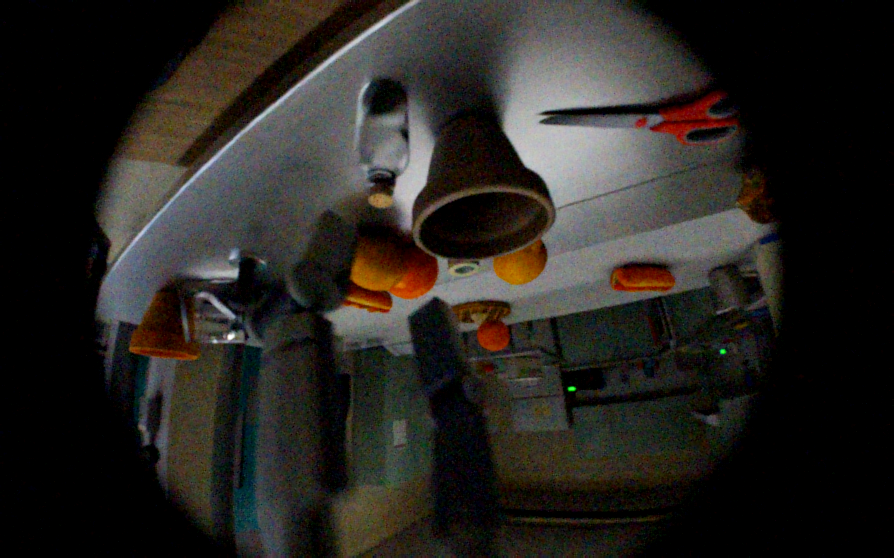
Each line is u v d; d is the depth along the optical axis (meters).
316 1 0.269
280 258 0.484
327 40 0.310
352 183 0.329
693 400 3.747
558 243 0.492
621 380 4.261
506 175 0.198
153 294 0.598
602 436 3.938
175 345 0.543
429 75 0.218
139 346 0.507
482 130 0.237
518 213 0.276
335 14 0.284
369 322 0.911
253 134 0.254
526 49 0.201
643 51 0.197
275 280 0.568
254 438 2.004
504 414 5.005
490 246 0.294
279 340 0.050
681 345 2.557
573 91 0.234
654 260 0.582
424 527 3.399
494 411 5.102
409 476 3.050
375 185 0.194
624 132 0.275
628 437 3.775
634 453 3.677
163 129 0.383
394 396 3.169
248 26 0.279
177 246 0.421
